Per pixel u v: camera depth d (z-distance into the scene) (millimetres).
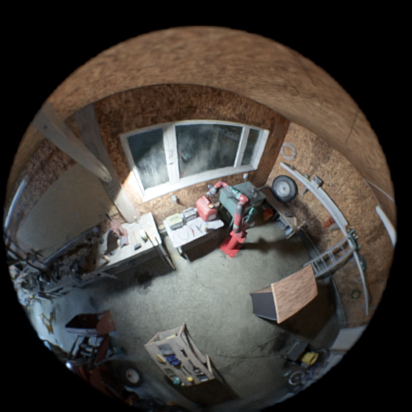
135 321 1329
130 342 1011
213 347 1145
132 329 1210
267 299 1166
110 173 912
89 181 814
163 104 665
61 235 855
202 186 1954
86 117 304
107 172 837
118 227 1230
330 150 855
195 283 1886
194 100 738
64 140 162
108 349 666
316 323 943
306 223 2193
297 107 388
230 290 1813
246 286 1846
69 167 531
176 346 763
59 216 705
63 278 844
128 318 1334
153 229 1609
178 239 1755
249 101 870
